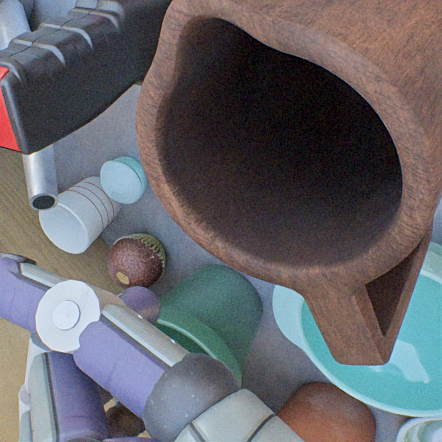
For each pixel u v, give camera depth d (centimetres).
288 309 40.7
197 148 24.7
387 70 17.0
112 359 13.4
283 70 32.9
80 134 49.0
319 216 26.4
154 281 50.2
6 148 26.9
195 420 12.3
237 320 45.3
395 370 43.2
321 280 22.4
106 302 14.4
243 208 25.7
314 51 17.1
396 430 50.5
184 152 23.8
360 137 33.4
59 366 15.0
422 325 41.5
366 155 32.2
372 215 24.9
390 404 41.6
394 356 43.3
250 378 55.7
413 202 18.7
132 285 49.4
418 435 48.0
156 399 12.8
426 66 18.8
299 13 17.5
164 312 42.8
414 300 40.7
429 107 18.0
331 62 17.1
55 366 15.0
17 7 41.5
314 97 34.3
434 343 41.7
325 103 34.5
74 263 51.7
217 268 49.0
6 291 14.8
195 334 41.6
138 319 14.1
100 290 14.7
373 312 23.6
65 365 15.1
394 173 29.4
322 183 29.4
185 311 43.4
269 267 23.4
